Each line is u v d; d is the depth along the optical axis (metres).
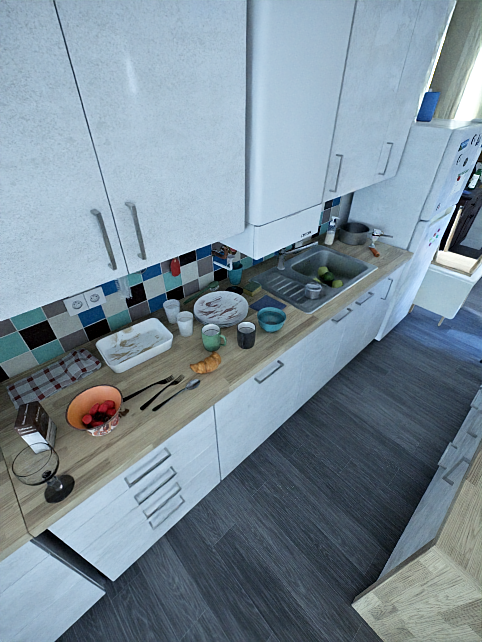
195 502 1.485
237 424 1.392
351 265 1.944
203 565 1.428
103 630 1.259
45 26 0.557
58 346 1.232
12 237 0.672
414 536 1.148
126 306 1.367
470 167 1.980
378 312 2.181
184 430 1.093
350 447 1.889
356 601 1.264
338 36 1.005
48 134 0.632
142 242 0.858
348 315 1.753
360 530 1.542
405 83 1.467
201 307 1.472
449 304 2.643
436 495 1.249
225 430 1.333
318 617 1.293
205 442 1.254
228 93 0.864
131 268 0.912
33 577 0.894
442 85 2.061
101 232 0.767
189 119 0.821
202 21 0.731
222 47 0.792
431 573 0.813
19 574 0.846
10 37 0.535
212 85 0.821
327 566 1.428
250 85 0.926
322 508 1.620
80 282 0.825
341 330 1.793
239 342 1.273
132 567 1.420
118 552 1.182
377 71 1.277
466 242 4.177
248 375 1.194
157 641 1.235
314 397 2.185
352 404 2.140
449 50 1.970
